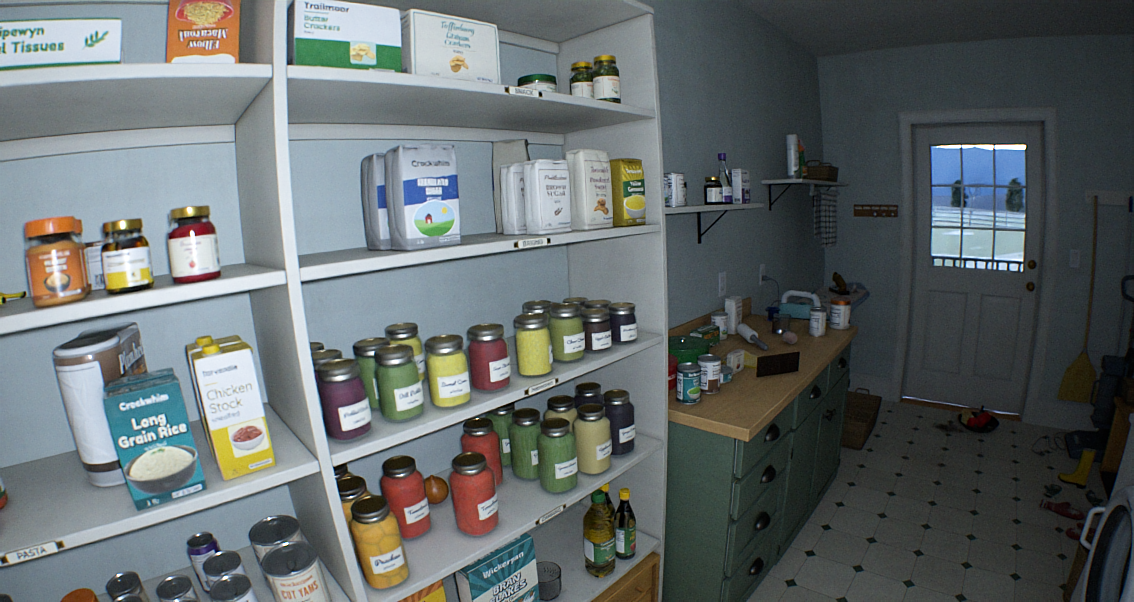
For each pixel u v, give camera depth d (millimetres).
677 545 1508
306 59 681
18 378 609
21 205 600
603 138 1405
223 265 893
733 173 1921
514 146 1201
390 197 858
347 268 739
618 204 1238
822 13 2440
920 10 2187
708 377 1538
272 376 875
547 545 1492
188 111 703
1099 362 2192
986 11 2010
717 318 2131
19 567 578
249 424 666
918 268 3161
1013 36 2271
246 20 747
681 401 1489
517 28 1306
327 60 704
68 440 676
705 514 1414
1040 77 2234
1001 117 2479
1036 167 2438
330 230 1053
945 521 1893
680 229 2044
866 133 3192
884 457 2578
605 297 1496
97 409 568
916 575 1614
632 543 1388
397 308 1189
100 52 462
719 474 1361
